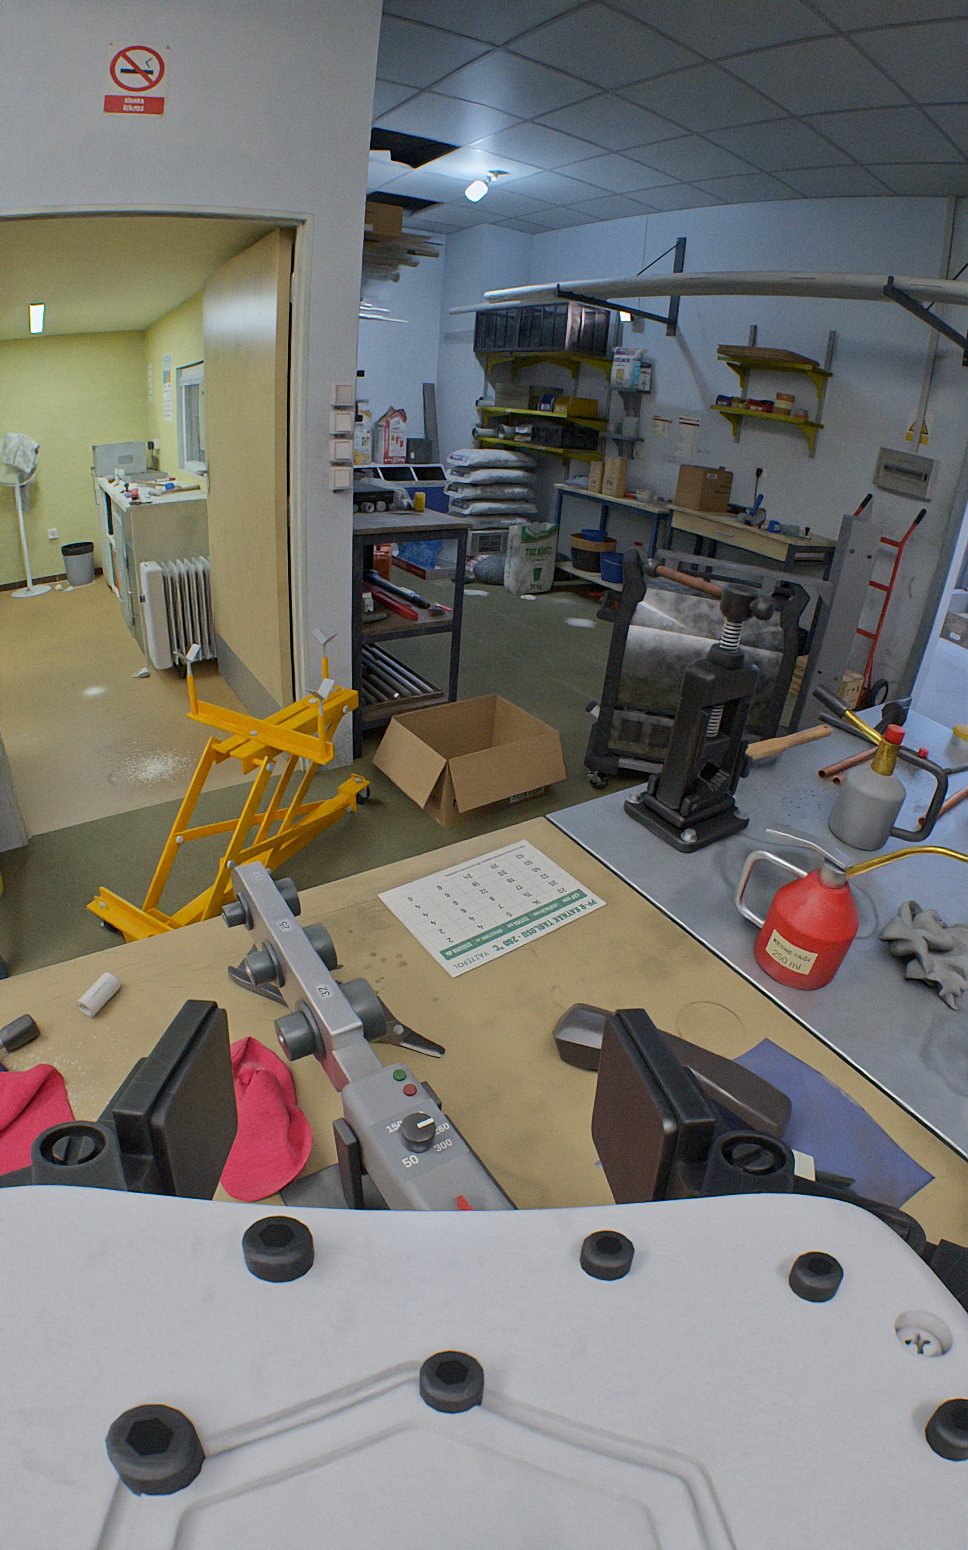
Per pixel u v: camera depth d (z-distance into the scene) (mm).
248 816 1712
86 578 4770
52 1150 78
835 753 1116
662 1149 92
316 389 1886
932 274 2613
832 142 2174
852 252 2916
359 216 1650
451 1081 534
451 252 5064
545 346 4533
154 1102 88
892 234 2684
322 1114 496
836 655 2214
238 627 2816
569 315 4213
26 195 1162
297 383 1875
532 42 1776
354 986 448
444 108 2463
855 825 852
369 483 2830
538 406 4984
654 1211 58
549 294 3796
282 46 1235
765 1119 467
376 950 657
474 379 5337
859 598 2083
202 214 1452
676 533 4680
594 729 2778
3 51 894
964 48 1145
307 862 2118
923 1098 519
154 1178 85
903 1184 446
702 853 835
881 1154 472
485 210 4257
